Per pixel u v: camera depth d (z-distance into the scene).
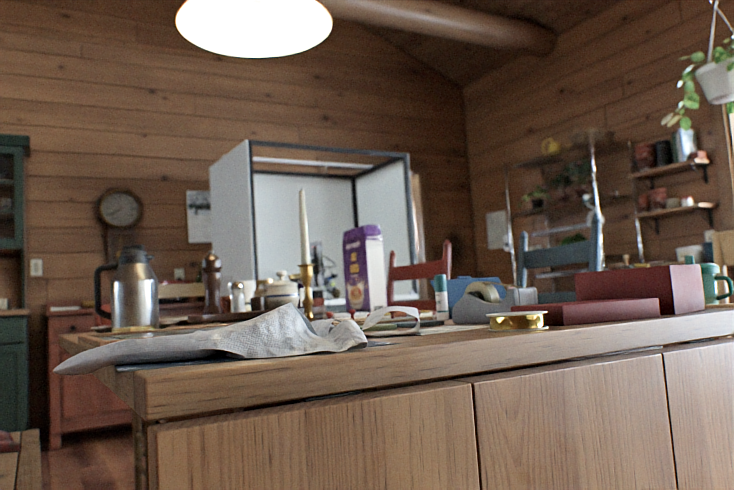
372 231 1.914
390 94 5.906
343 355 0.596
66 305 4.299
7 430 3.681
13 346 3.741
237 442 0.496
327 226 4.804
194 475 0.476
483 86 6.053
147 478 2.294
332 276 4.202
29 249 4.250
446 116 6.214
